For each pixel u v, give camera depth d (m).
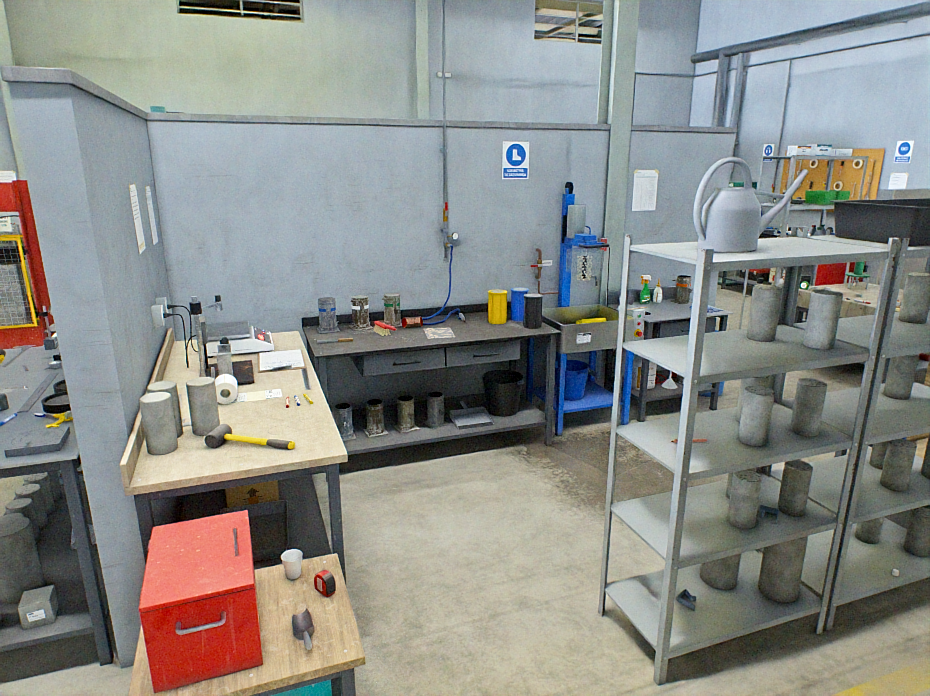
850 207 2.407
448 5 8.892
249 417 2.514
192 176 3.698
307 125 3.840
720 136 4.889
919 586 2.855
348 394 4.397
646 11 9.943
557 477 3.826
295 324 4.139
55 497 3.190
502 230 4.468
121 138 2.662
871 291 5.695
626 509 2.500
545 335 4.014
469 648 2.484
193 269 3.835
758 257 1.969
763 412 2.234
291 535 2.912
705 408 4.899
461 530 3.275
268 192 3.865
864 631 2.581
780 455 2.207
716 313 4.597
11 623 2.355
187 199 3.721
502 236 4.480
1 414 2.484
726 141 4.920
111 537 2.236
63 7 7.410
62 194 1.911
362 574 2.925
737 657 2.444
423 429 4.062
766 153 9.269
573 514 3.426
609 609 2.702
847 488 2.381
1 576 2.419
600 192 4.657
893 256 2.128
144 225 3.069
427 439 3.920
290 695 1.903
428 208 4.240
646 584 2.646
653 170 4.762
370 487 3.701
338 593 2.071
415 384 4.554
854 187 7.968
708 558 2.221
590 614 2.672
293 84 8.476
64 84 1.840
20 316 6.023
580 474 3.860
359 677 2.343
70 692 2.273
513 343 3.947
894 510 2.527
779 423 2.474
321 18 8.381
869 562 2.796
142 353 2.638
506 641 2.521
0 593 2.448
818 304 2.232
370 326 4.108
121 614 2.324
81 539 2.241
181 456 2.183
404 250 4.260
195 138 3.651
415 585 2.851
